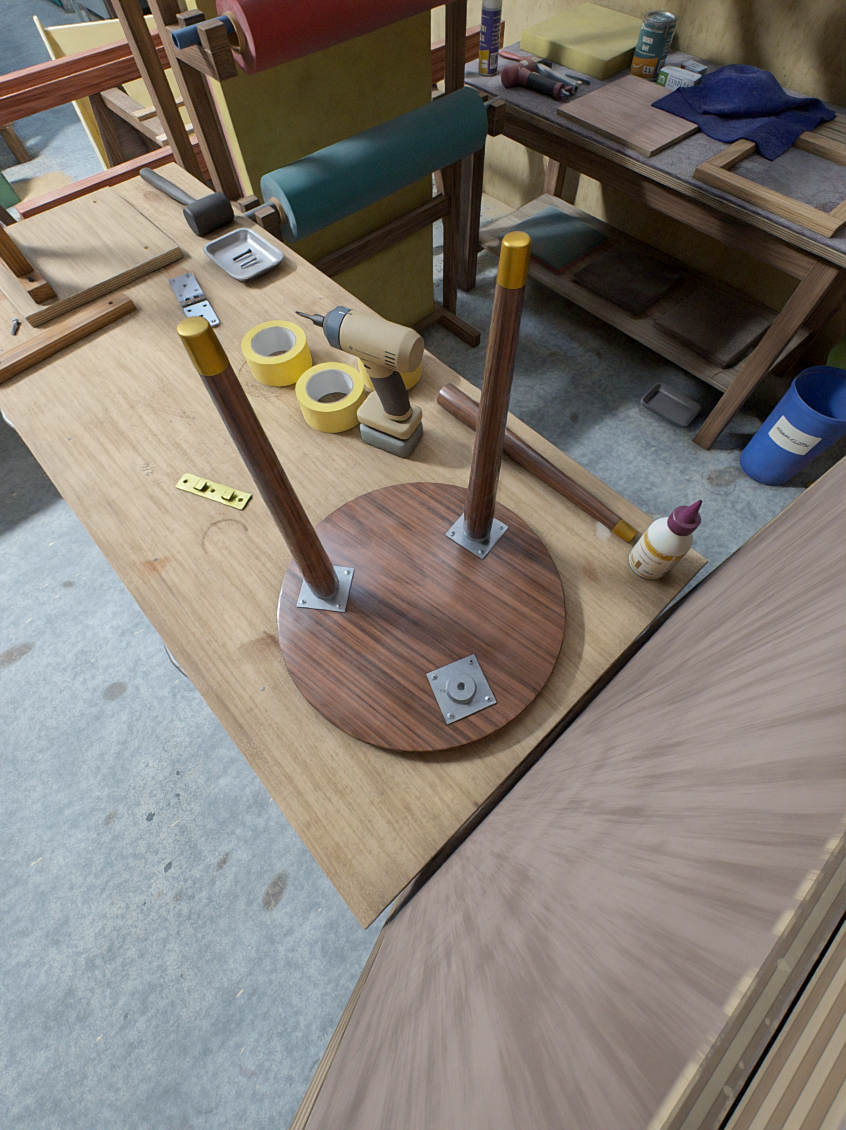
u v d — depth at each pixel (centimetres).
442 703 60.1
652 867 12.1
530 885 19.8
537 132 160.0
